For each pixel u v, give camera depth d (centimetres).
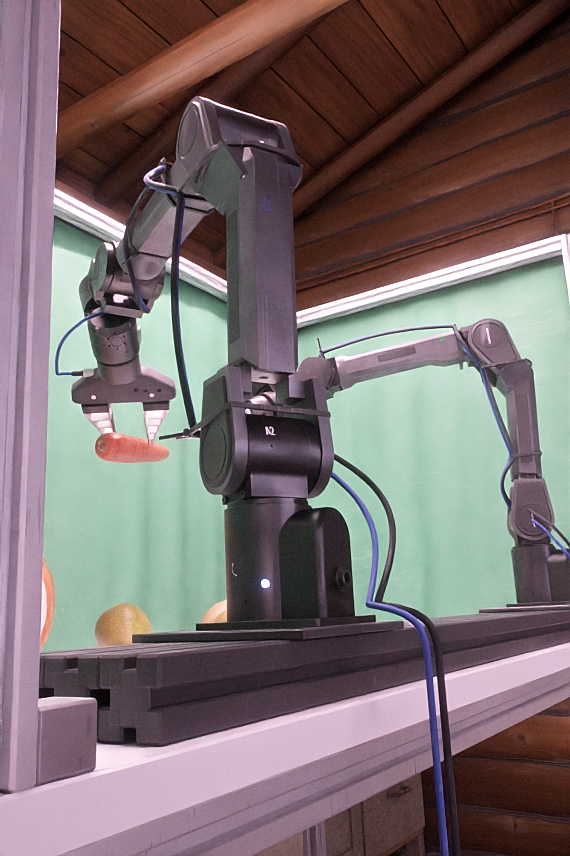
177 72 196.4
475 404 157.9
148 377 96.9
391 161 290.5
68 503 121.8
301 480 53.9
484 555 151.1
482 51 257.4
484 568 150.6
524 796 223.9
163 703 35.2
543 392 150.5
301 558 49.7
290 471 53.4
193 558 145.5
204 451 54.8
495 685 67.4
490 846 227.0
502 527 151.0
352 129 278.8
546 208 252.2
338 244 297.9
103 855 29.8
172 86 200.3
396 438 166.8
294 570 49.8
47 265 31.2
